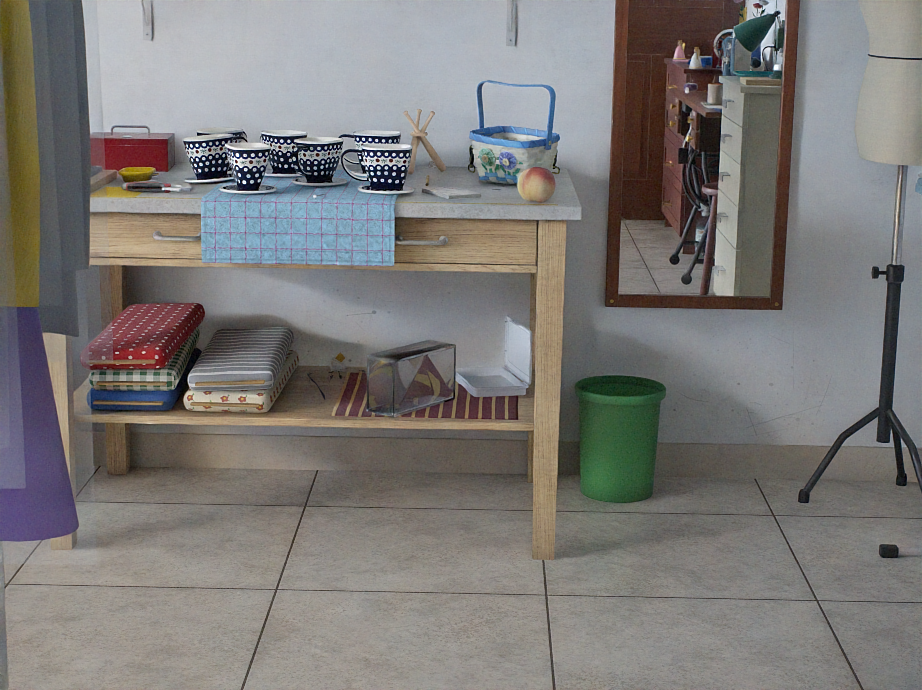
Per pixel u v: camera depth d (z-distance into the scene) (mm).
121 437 4381
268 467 4472
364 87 4264
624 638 3383
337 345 4408
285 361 4152
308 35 4239
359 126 4286
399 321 4392
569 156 4293
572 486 4365
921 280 4347
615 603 3568
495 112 4273
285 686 3134
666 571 3762
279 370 3930
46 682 3135
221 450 4464
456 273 4362
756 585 3685
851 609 3556
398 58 4248
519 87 4258
